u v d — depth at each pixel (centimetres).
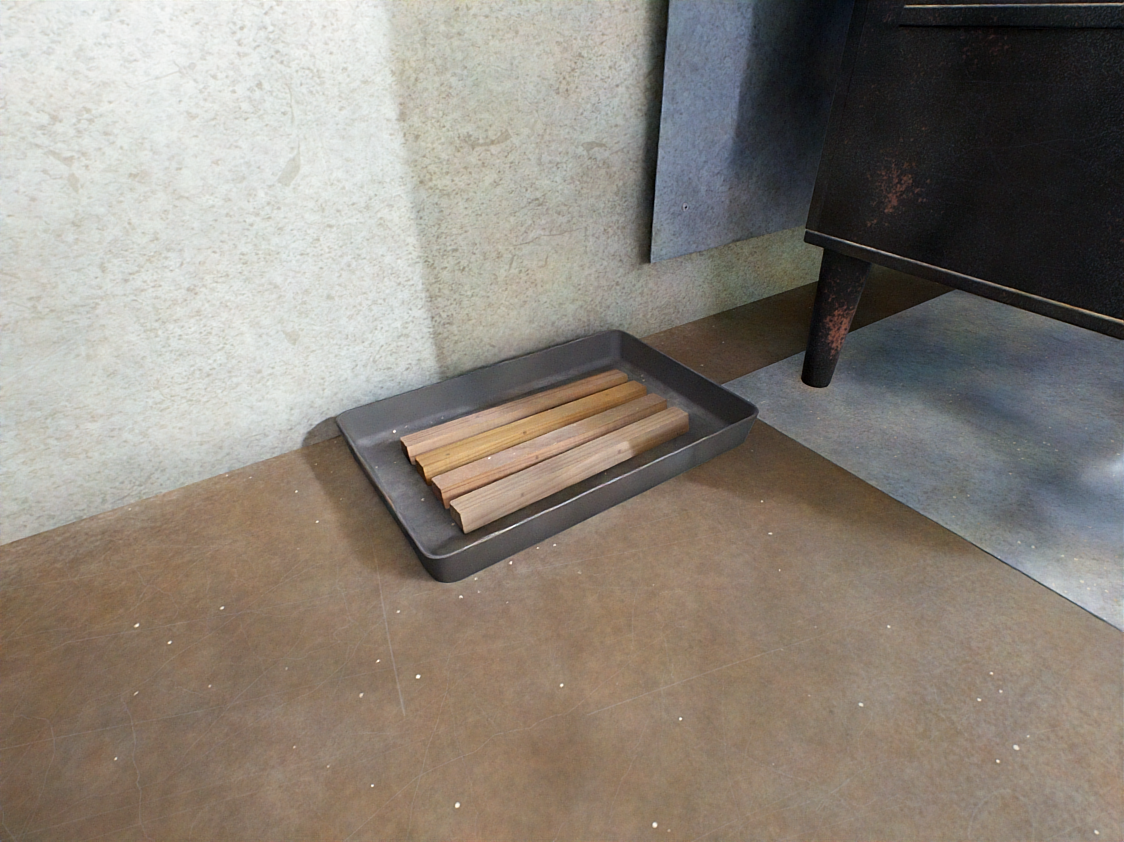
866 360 64.4
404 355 52.6
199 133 37.2
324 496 46.0
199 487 46.8
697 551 41.4
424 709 31.9
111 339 39.6
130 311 39.5
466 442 48.5
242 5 35.6
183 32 34.6
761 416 55.3
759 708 32.0
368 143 43.0
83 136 34.3
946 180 42.2
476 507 42.0
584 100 51.1
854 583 39.1
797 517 44.3
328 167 42.2
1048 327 71.6
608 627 36.2
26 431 39.3
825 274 53.6
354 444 50.4
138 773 29.1
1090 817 27.7
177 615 36.8
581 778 29.0
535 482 44.4
